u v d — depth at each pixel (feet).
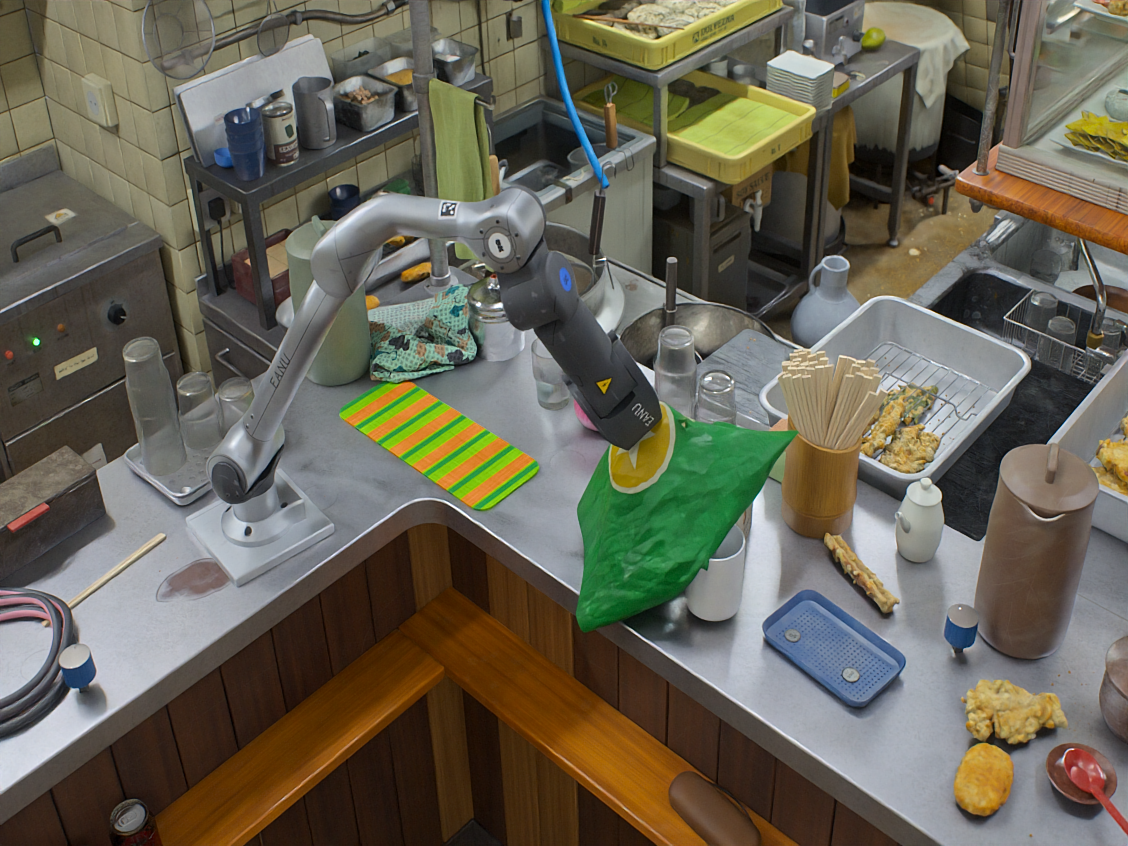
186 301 9.763
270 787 6.048
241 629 5.368
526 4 11.475
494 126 11.430
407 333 6.735
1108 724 4.697
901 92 14.315
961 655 5.051
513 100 11.759
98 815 5.665
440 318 7.067
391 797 7.344
